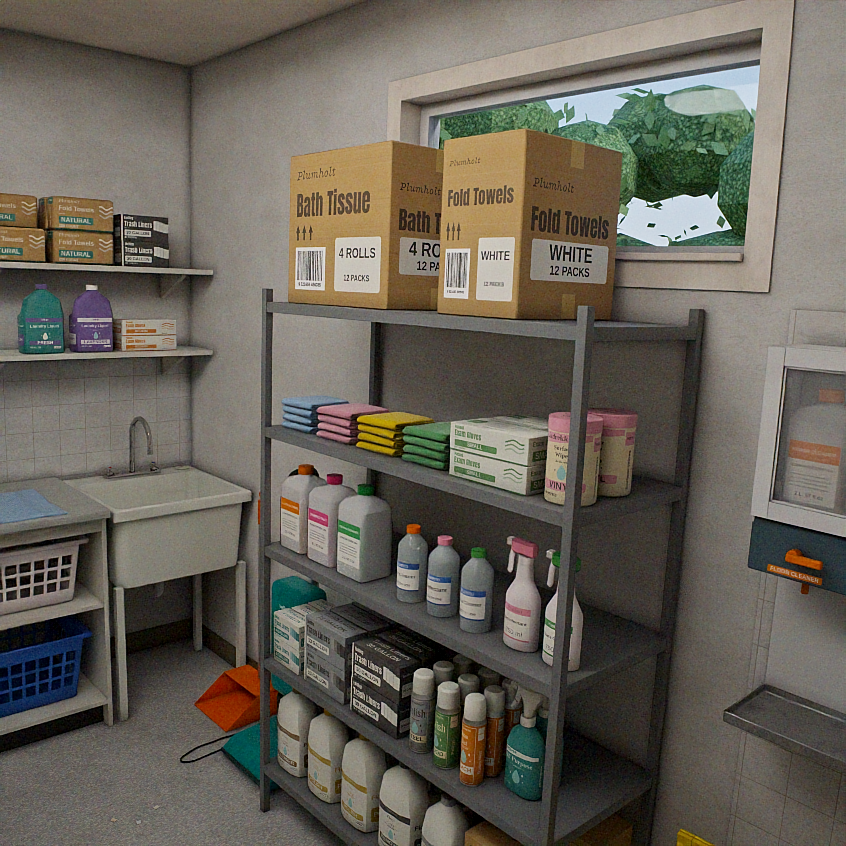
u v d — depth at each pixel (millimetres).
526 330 1701
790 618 1778
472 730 1966
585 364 1601
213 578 3839
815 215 1684
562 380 2216
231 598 3722
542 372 2266
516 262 1764
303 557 2477
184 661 3784
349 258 2200
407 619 2067
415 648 2273
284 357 3229
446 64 2442
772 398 1592
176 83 3587
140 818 2654
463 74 2385
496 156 1781
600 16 2030
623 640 1970
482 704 1964
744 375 1831
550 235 1814
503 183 1772
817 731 1661
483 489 1838
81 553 3256
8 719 2990
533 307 1811
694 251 1983
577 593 2236
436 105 2601
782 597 1788
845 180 1633
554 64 2139
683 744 2021
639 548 2075
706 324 1890
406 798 2209
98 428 3579
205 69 3524
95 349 3299
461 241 1881
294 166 2359
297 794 2545
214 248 3580
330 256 2263
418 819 2221
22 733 3021
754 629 1859
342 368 2951
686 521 1969
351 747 2388
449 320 1868
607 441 1790
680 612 2001
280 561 2501
